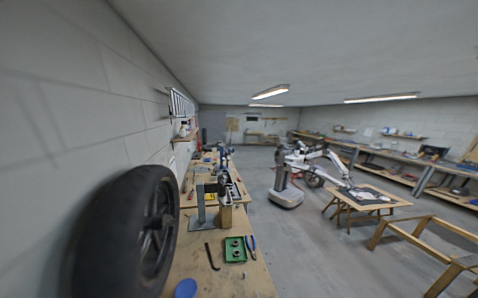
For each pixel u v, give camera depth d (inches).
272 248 67.93
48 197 12.13
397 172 135.72
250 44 32.54
